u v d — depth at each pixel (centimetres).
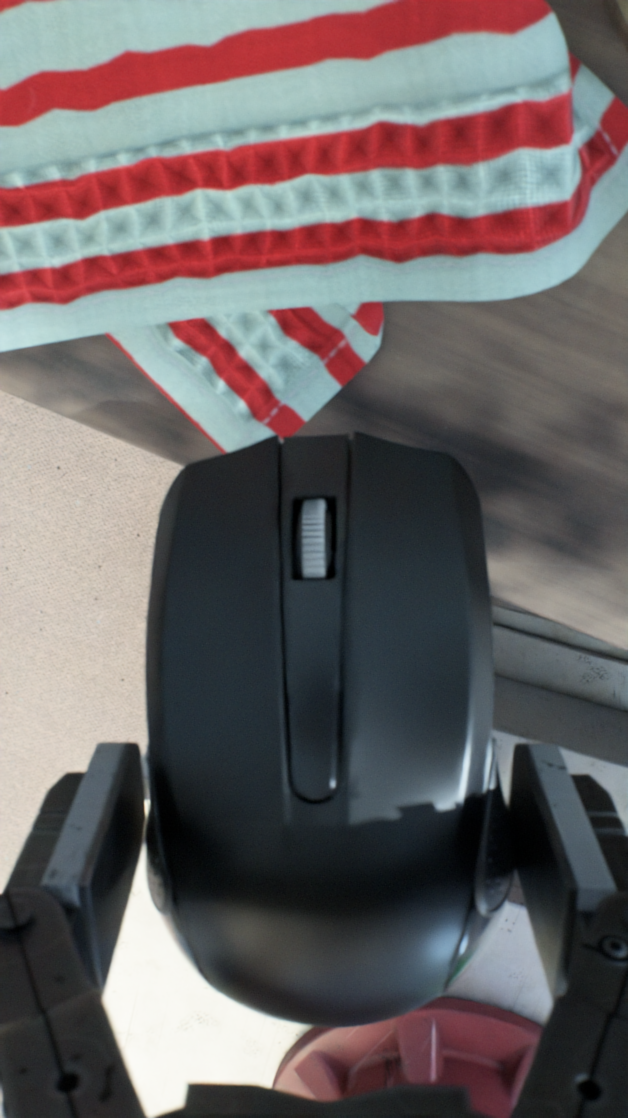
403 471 16.4
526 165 14.7
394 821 13.8
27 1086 9.2
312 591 14.9
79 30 16.4
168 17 16.1
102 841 13.4
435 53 14.2
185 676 14.8
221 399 19.6
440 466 16.5
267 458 16.7
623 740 80.6
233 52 16.1
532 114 14.3
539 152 14.6
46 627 109.4
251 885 13.8
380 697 14.2
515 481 19.6
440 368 19.0
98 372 20.1
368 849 13.7
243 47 16.0
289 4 15.2
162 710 14.7
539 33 13.6
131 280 18.5
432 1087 9.9
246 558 15.5
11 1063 9.5
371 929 13.7
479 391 19.0
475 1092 49.0
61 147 17.3
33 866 13.5
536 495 19.7
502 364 18.8
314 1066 52.3
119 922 14.5
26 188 17.7
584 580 20.2
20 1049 9.6
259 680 14.4
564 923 12.7
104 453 100.1
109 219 18.0
